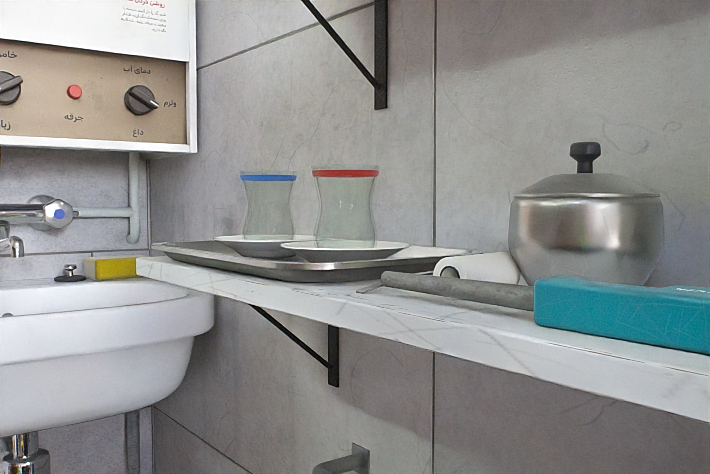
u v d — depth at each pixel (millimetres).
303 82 802
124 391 847
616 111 476
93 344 792
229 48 956
